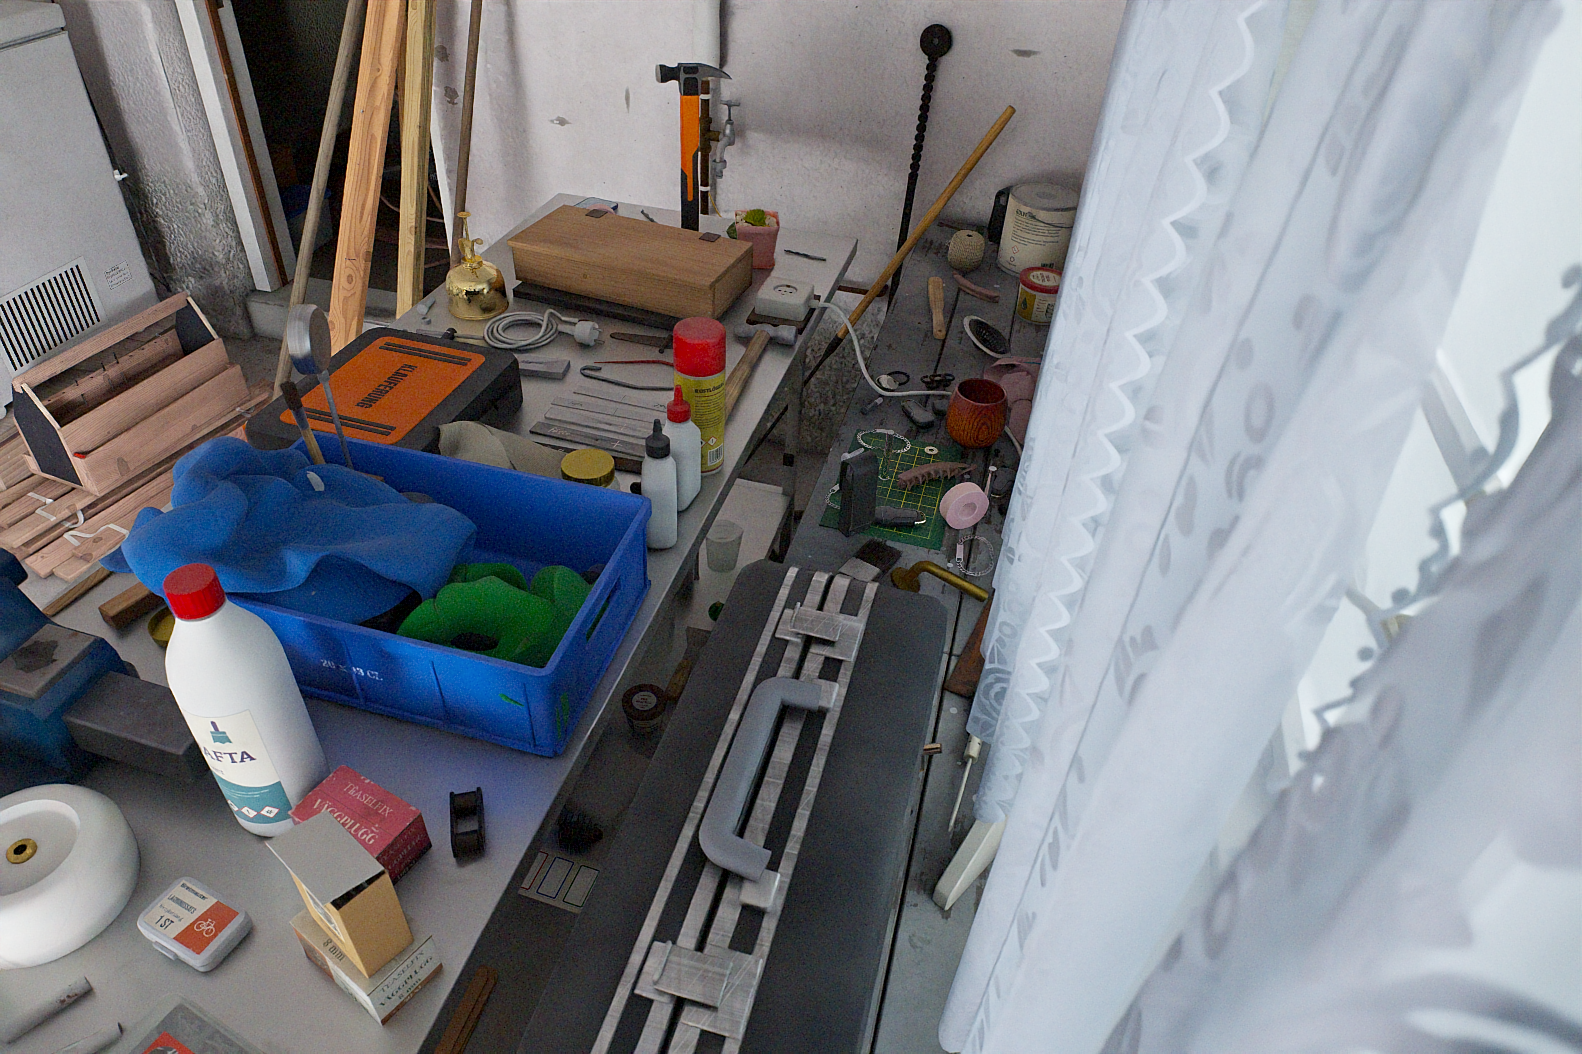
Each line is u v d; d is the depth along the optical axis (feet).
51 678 2.736
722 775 2.196
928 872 3.358
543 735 3.023
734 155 8.091
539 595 3.449
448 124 8.585
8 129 7.631
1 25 7.382
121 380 8.763
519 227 6.227
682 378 3.991
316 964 2.524
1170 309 1.816
